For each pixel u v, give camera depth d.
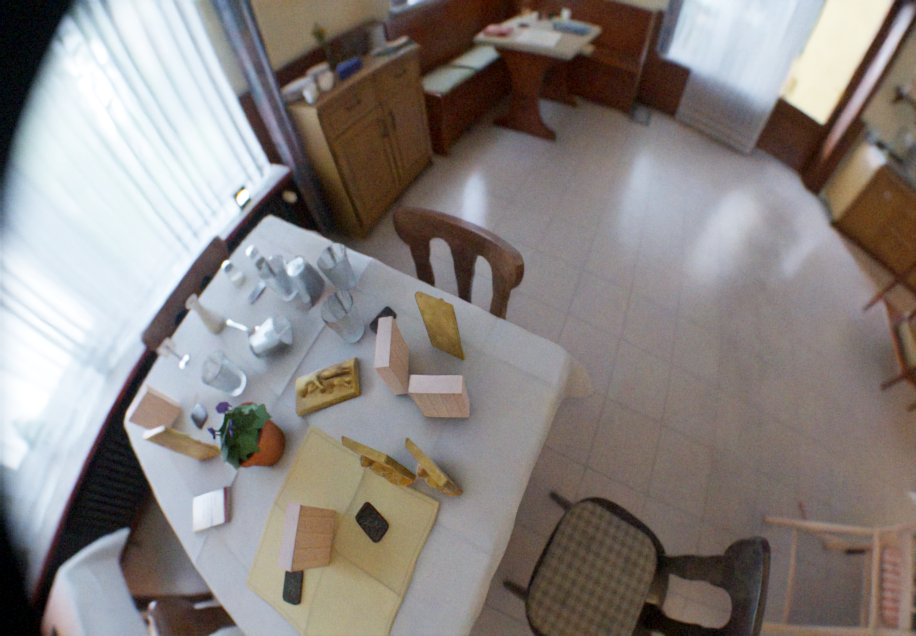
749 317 1.674
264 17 0.958
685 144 2.648
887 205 1.684
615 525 0.766
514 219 1.981
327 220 1.808
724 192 2.297
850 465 1.208
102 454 0.724
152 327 0.662
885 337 1.647
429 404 0.558
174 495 0.496
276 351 0.684
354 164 1.533
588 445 1.337
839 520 1.078
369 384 0.652
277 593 0.443
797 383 1.463
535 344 0.702
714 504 1.194
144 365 0.930
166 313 0.716
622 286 1.744
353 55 1.528
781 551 1.059
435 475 0.408
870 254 2.134
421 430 0.610
